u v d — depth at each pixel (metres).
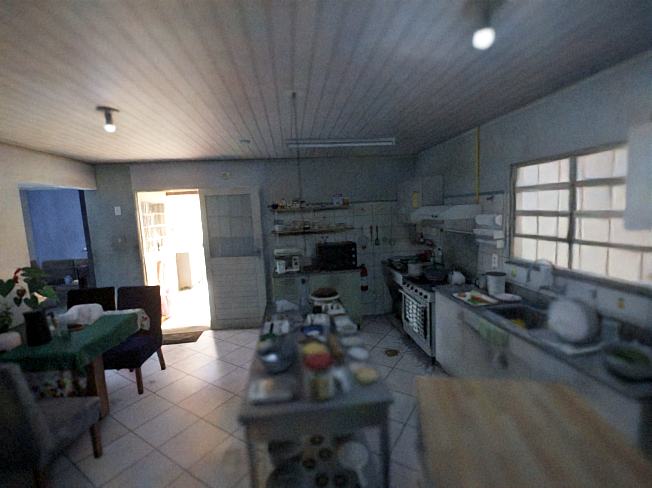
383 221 4.738
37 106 2.002
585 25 1.365
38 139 2.796
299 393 1.449
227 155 4.044
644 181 1.400
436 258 4.184
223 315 4.526
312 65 1.630
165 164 4.262
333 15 1.214
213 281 4.459
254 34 1.318
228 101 2.094
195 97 1.993
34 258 6.710
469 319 2.525
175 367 3.488
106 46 1.349
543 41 1.490
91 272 4.294
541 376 1.803
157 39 1.317
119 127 2.561
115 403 2.856
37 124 2.368
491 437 1.031
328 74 1.749
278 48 1.442
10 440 1.706
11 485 2.003
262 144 3.488
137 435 2.421
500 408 1.173
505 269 2.830
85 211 4.202
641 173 1.410
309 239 4.626
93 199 4.199
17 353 2.224
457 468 0.917
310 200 4.566
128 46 1.359
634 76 1.688
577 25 1.362
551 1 1.187
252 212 4.341
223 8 1.139
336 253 4.239
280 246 4.583
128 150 3.446
